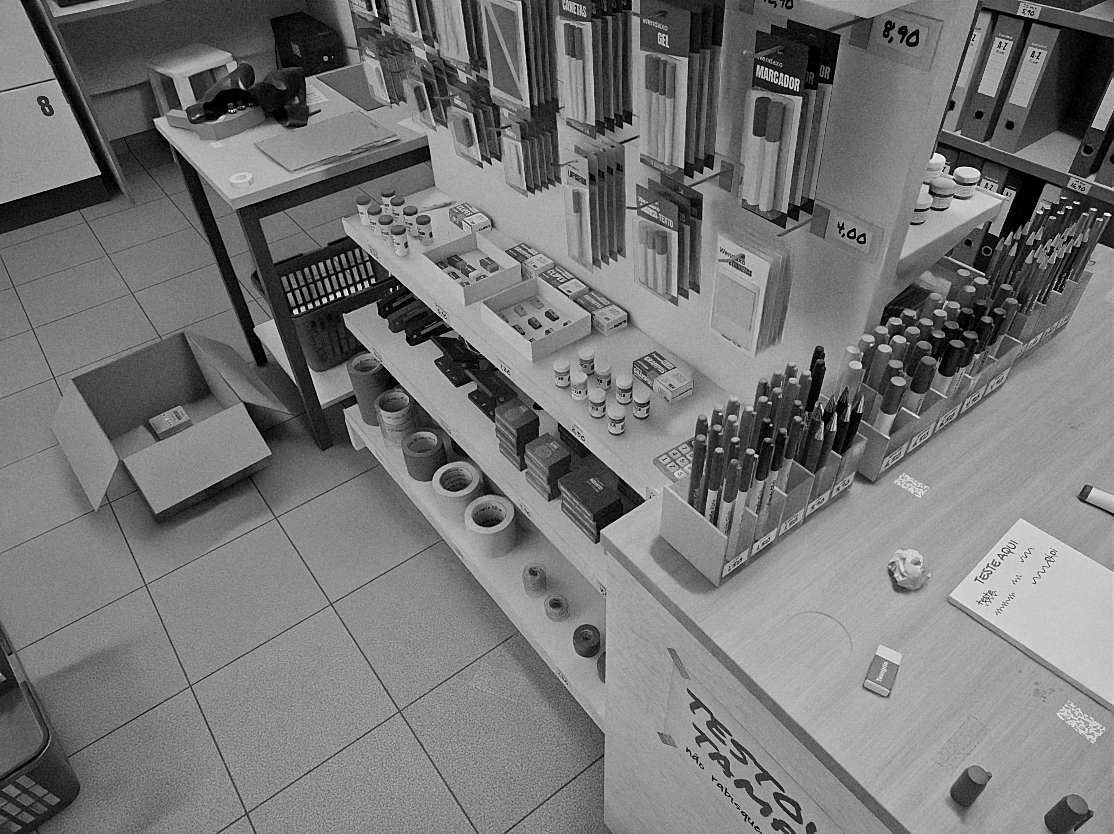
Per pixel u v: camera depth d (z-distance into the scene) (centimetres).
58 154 319.7
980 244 253.3
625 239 129.5
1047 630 76.2
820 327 113.0
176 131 197.2
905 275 107.9
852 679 74.3
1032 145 235.4
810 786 76.9
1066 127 243.4
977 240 253.0
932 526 86.9
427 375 182.2
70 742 166.2
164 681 175.6
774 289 98.2
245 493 215.6
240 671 176.7
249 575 195.7
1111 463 92.6
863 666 75.2
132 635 184.5
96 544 204.6
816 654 76.3
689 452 125.1
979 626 77.8
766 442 73.0
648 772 115.5
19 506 215.3
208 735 166.1
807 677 74.6
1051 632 76.0
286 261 231.8
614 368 142.7
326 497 213.5
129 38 350.2
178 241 315.7
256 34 380.6
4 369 259.5
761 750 81.9
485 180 174.4
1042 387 102.6
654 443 128.6
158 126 201.5
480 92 139.6
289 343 199.8
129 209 336.8
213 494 215.7
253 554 200.4
